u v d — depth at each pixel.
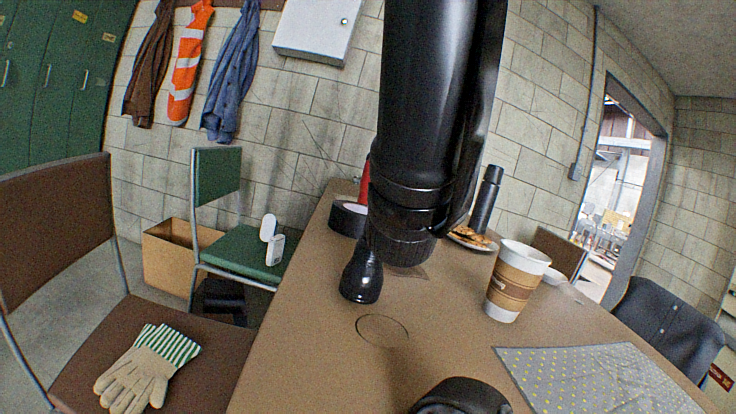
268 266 0.921
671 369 0.244
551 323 0.395
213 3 1.090
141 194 1.337
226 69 1.102
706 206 1.118
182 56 1.017
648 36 1.082
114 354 0.332
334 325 0.281
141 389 0.290
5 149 0.373
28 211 0.188
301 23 1.077
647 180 1.806
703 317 0.367
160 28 0.984
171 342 0.424
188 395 0.351
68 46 0.593
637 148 8.398
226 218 1.430
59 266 0.268
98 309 0.780
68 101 0.757
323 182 1.430
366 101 1.344
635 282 0.733
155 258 1.095
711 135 1.029
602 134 11.409
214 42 1.174
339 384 0.202
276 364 0.202
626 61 1.351
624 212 9.382
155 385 0.314
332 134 1.372
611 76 1.375
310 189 1.433
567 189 1.564
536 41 1.305
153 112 1.227
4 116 0.314
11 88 0.306
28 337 0.366
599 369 0.265
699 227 1.183
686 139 1.358
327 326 0.276
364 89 1.327
